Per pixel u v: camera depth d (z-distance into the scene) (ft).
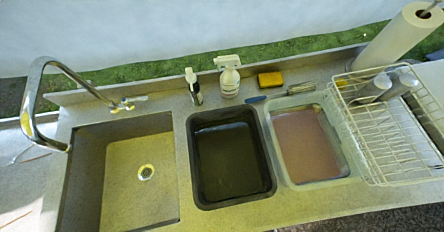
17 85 6.471
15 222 2.720
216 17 2.402
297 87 2.892
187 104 2.983
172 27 2.394
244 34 2.717
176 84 2.995
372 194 2.489
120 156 3.470
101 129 3.076
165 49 2.671
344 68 3.210
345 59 3.278
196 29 2.487
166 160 3.431
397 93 2.709
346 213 2.407
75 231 2.646
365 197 2.475
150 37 2.463
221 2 2.251
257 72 3.117
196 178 2.122
